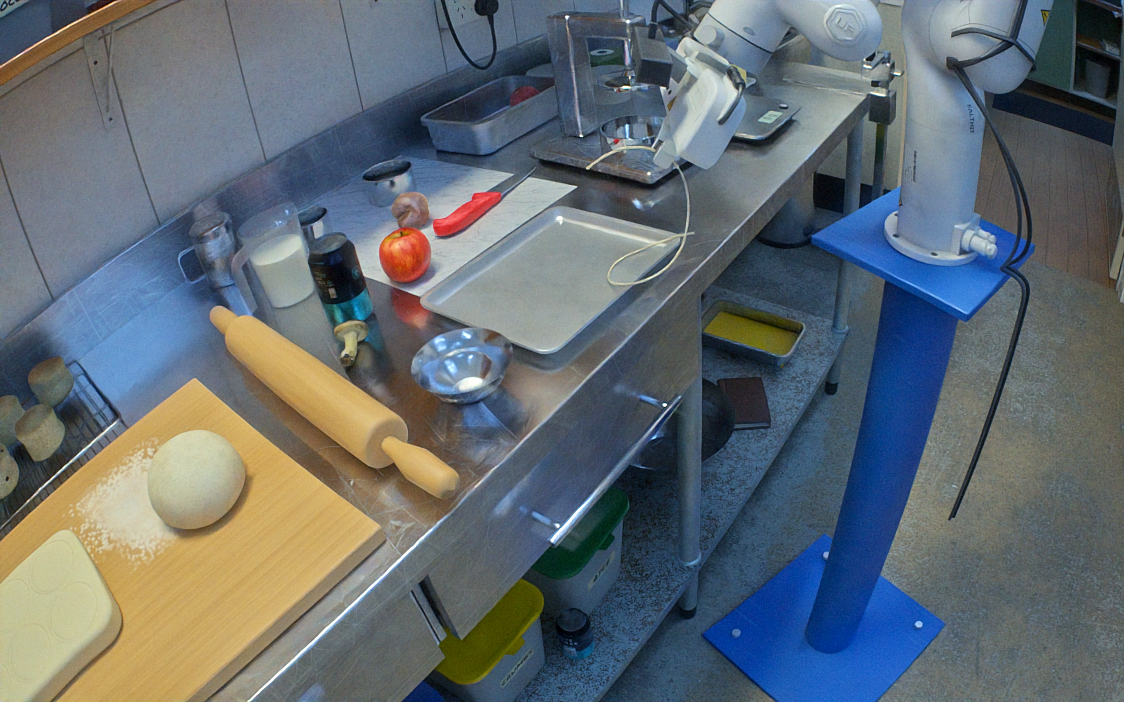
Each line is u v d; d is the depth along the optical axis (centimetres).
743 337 177.6
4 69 45.0
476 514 59.7
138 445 64.4
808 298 227.3
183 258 95.9
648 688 128.8
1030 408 171.9
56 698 38.3
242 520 55.3
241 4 90.9
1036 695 104.8
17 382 74.8
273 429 67.3
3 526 55.5
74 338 82.5
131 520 55.6
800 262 245.1
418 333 77.8
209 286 94.3
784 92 130.6
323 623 48.5
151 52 81.3
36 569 47.1
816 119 117.5
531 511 69.7
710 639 134.9
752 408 155.5
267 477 59.3
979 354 193.7
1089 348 186.7
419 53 124.5
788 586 142.3
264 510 56.1
